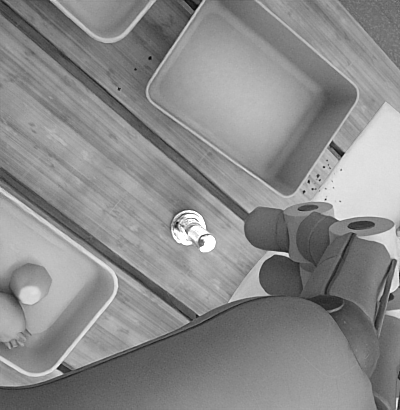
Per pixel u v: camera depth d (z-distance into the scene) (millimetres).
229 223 480
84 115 429
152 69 437
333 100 467
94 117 431
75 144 431
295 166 461
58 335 445
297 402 133
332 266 183
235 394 127
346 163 500
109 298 426
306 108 476
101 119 433
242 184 476
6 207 421
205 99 450
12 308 410
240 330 139
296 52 441
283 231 264
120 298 465
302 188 493
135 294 468
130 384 124
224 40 446
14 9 402
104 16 416
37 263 436
